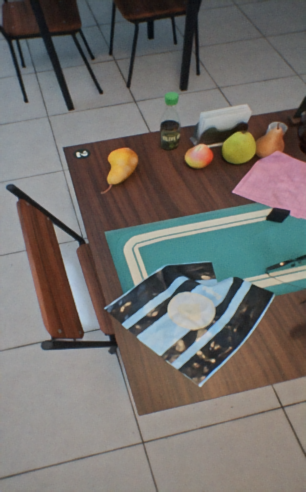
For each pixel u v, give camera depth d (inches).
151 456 46.20
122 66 86.35
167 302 26.85
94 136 74.80
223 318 26.12
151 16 67.56
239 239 29.68
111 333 37.30
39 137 75.06
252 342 25.59
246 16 95.96
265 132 35.77
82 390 50.38
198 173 33.33
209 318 26.00
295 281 27.73
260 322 26.29
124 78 84.06
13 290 58.13
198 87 81.85
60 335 24.73
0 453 46.75
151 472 45.34
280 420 47.91
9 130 76.33
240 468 45.33
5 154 72.91
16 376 51.50
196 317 26.40
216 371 24.67
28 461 46.24
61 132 75.63
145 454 46.33
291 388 49.86
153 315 26.30
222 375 24.53
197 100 79.64
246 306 26.46
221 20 95.27
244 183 32.24
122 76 84.45
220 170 33.45
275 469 45.19
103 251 29.51
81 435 47.58
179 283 26.58
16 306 56.77
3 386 50.86
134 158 31.39
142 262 28.84
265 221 30.48
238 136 30.78
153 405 23.69
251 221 30.51
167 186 32.66
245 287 27.36
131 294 27.38
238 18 95.57
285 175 32.79
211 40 90.87
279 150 32.20
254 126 36.22
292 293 27.34
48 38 60.78
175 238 29.86
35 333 54.56
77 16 67.13
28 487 44.84
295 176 32.71
